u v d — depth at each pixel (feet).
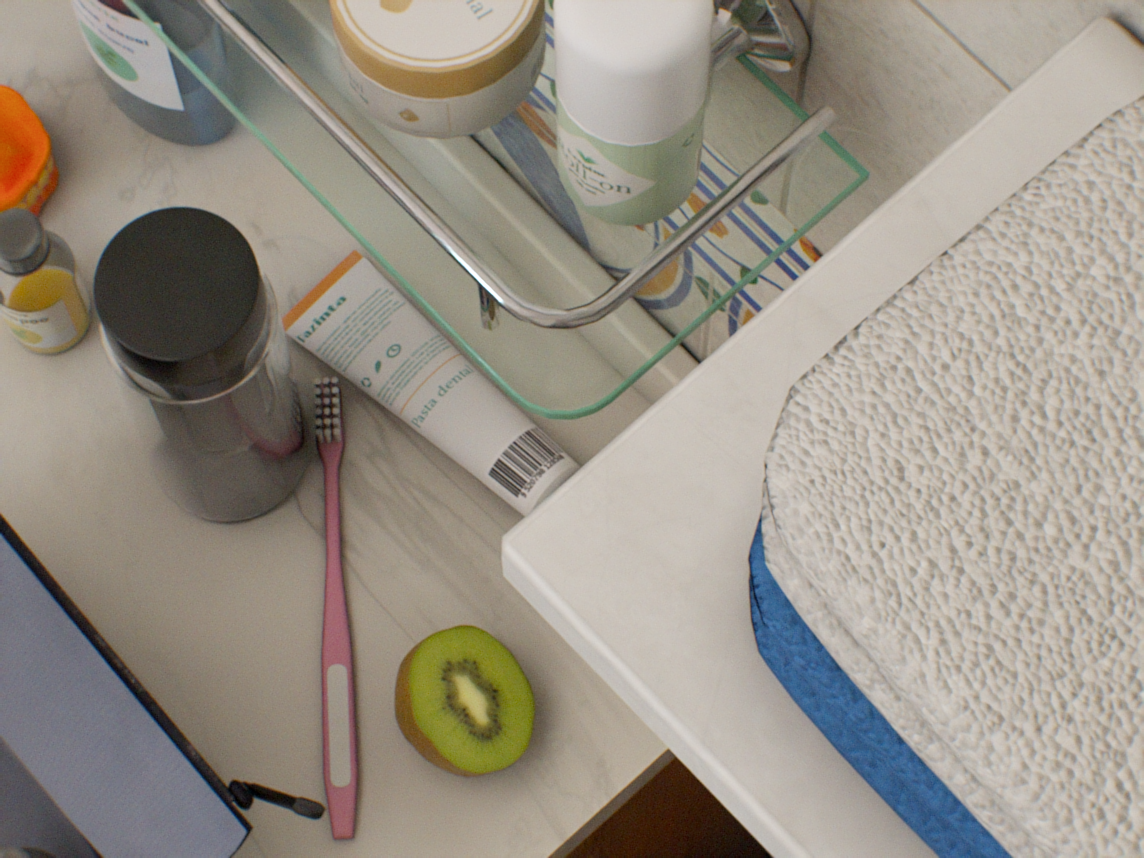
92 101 4.205
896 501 1.951
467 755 3.772
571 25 2.552
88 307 4.047
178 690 3.916
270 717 3.904
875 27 2.742
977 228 2.042
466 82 2.776
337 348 4.039
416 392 3.988
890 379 1.986
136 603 3.956
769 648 2.120
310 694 3.914
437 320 2.835
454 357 4.013
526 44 2.796
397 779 3.875
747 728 2.147
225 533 3.989
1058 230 2.021
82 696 3.500
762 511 2.025
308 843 3.847
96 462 4.023
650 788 4.202
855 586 1.936
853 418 1.977
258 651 3.934
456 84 2.777
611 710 3.905
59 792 3.521
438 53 2.755
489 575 3.968
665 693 2.156
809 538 1.954
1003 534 1.936
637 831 4.410
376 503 4.002
